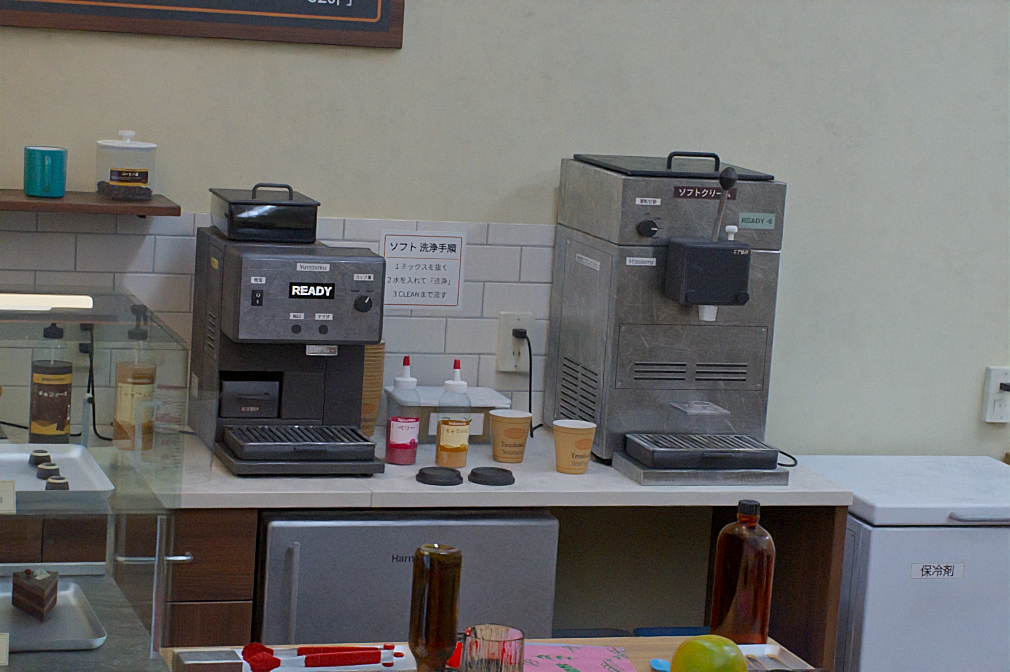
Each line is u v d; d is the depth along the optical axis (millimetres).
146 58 4864
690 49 5199
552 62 5113
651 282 4825
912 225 5419
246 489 4455
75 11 4785
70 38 4814
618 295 4809
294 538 4482
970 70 5400
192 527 4433
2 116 4800
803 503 4772
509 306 5159
